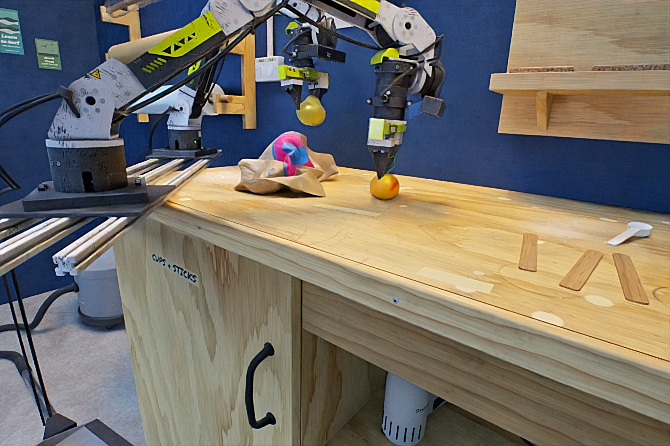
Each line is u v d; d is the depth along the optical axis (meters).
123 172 0.510
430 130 0.923
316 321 0.468
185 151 1.029
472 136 0.861
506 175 0.831
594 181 0.727
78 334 1.710
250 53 1.244
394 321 0.390
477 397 0.346
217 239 0.521
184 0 1.452
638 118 0.639
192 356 0.684
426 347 0.371
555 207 0.676
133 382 1.422
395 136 0.672
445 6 0.836
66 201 0.443
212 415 0.684
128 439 1.166
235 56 1.327
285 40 1.161
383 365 0.412
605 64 0.652
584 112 0.689
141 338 0.840
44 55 1.858
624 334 0.262
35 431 1.170
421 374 0.382
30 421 1.207
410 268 0.371
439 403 0.671
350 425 0.651
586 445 0.291
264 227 0.490
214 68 1.031
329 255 0.399
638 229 0.498
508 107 0.772
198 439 0.755
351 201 0.662
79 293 1.696
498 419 0.336
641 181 0.678
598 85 0.581
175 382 0.766
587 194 0.739
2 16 1.691
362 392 0.684
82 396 1.334
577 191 0.749
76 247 0.344
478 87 0.829
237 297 0.541
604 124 0.673
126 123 2.008
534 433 0.317
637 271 0.382
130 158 2.065
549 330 0.266
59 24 1.880
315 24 0.592
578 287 0.335
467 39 0.822
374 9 0.547
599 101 0.670
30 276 2.014
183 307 0.663
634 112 0.641
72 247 0.339
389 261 0.388
